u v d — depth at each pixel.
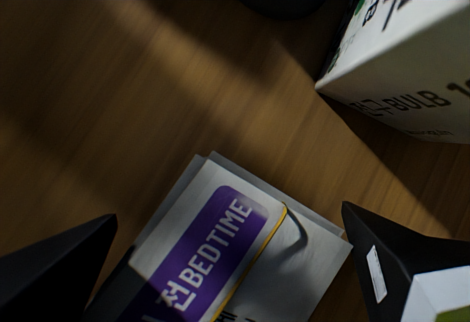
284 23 0.128
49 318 0.070
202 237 0.096
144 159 0.112
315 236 0.111
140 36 0.109
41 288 0.067
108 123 0.107
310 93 0.135
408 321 0.078
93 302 0.091
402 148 0.155
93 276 0.088
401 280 0.081
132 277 0.091
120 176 0.110
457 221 0.172
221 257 0.097
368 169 0.148
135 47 0.109
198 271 0.095
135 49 0.109
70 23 0.102
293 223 0.107
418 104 0.096
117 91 0.108
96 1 0.104
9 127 0.098
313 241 0.110
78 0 0.103
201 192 0.096
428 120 0.111
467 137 0.114
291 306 0.108
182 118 0.116
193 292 0.095
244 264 0.099
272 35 0.127
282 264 0.105
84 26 0.104
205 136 0.119
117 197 0.110
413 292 0.076
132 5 0.108
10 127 0.098
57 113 0.102
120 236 0.111
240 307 0.098
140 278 0.091
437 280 0.075
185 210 0.095
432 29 0.051
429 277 0.076
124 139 0.109
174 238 0.094
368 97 0.111
